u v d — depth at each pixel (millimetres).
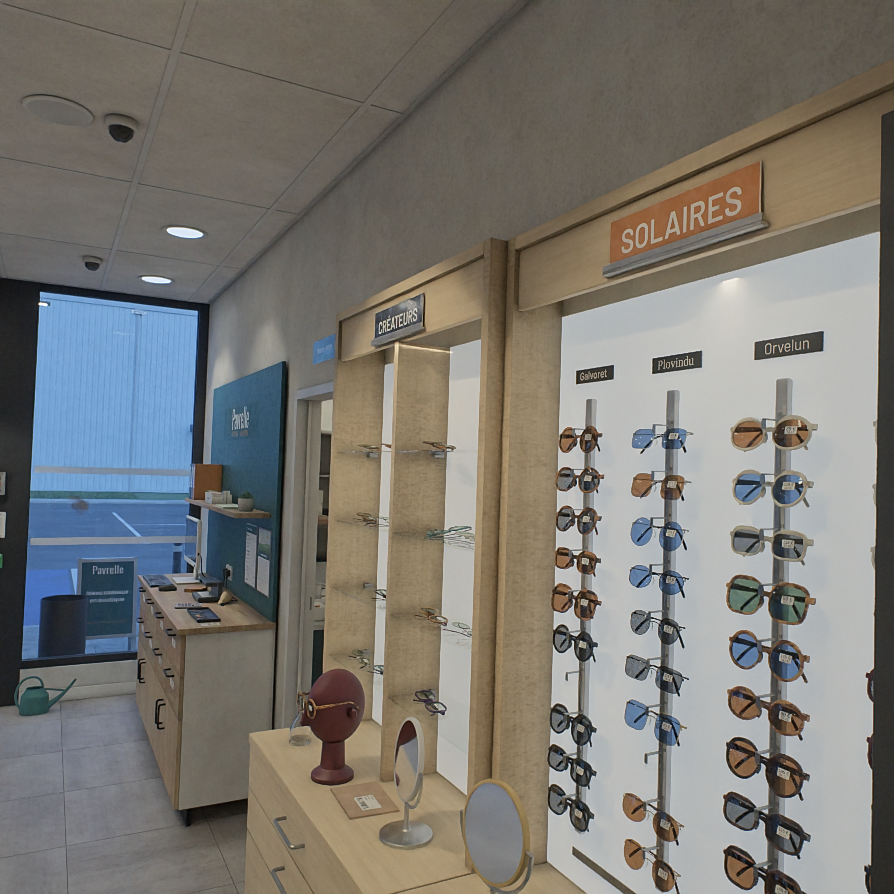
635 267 1276
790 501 1076
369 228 2820
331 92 2411
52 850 3225
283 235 3907
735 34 1307
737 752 1142
